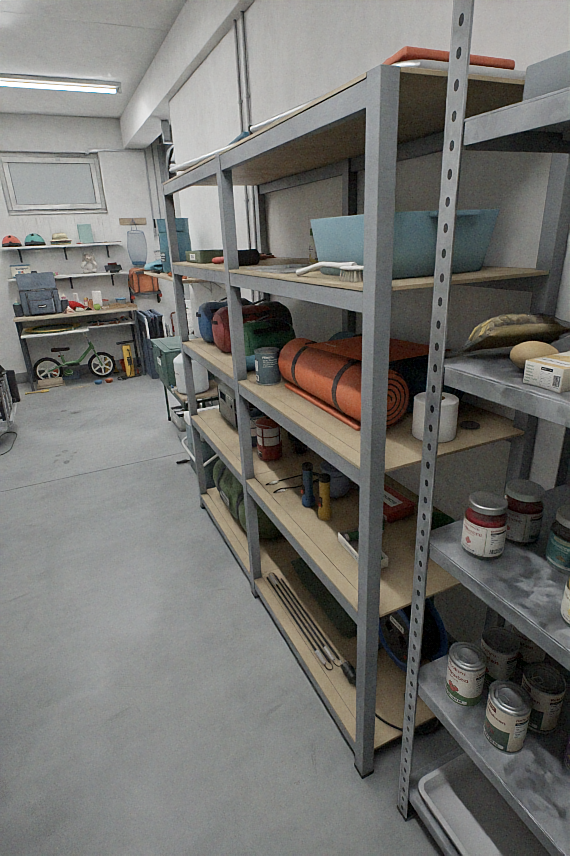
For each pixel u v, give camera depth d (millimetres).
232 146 1351
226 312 2057
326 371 1331
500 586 825
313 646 1687
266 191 2276
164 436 3854
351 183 1665
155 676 1731
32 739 1530
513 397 699
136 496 2964
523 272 1036
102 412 4471
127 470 3308
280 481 1843
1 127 4764
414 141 1351
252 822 1286
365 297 907
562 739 956
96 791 1376
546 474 1208
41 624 1994
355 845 1227
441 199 746
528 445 1209
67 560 2392
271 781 1380
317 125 947
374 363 928
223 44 2484
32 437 3961
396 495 1630
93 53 3361
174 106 3462
